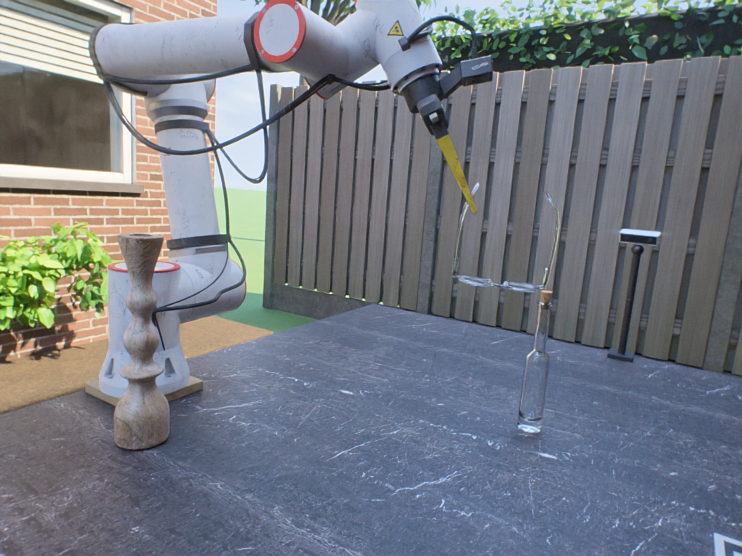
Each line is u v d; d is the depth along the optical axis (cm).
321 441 75.8
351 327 141.1
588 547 56.1
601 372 116.8
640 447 80.8
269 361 109.1
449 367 113.1
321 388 96.1
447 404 92.6
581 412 93.1
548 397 99.3
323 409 86.9
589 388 105.9
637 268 125.2
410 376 105.8
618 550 56.0
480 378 107.4
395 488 64.9
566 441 81.2
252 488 62.8
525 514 61.3
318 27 64.0
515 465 72.7
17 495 58.4
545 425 86.6
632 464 75.2
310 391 94.3
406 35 67.2
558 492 66.5
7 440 70.1
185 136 93.2
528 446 78.6
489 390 100.9
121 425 69.0
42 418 77.1
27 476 62.2
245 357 110.6
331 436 77.6
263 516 57.6
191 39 70.4
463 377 107.3
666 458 77.8
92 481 62.1
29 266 257.2
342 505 60.7
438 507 61.5
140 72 79.5
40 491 59.4
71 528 53.6
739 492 69.5
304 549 52.8
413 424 83.5
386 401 92.1
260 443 74.0
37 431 73.1
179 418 80.1
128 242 65.4
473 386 102.5
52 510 56.2
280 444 74.1
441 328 146.7
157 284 82.0
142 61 76.5
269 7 63.2
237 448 72.1
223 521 56.3
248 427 78.6
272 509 59.0
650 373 118.5
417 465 70.9
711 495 68.3
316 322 143.9
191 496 60.4
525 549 55.1
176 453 69.7
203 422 79.3
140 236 66.7
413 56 67.2
